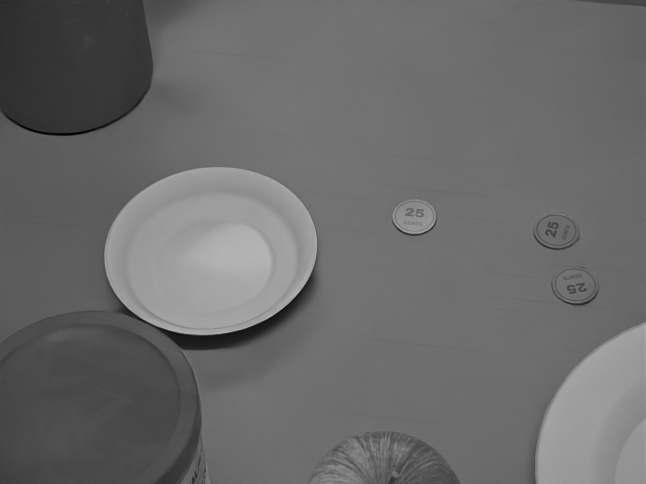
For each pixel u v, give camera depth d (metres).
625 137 0.913
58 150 0.922
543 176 0.898
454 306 0.846
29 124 0.924
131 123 0.932
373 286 0.856
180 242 0.869
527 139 0.915
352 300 0.851
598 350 0.803
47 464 0.607
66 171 0.912
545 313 0.842
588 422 0.781
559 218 0.877
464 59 0.954
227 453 0.797
